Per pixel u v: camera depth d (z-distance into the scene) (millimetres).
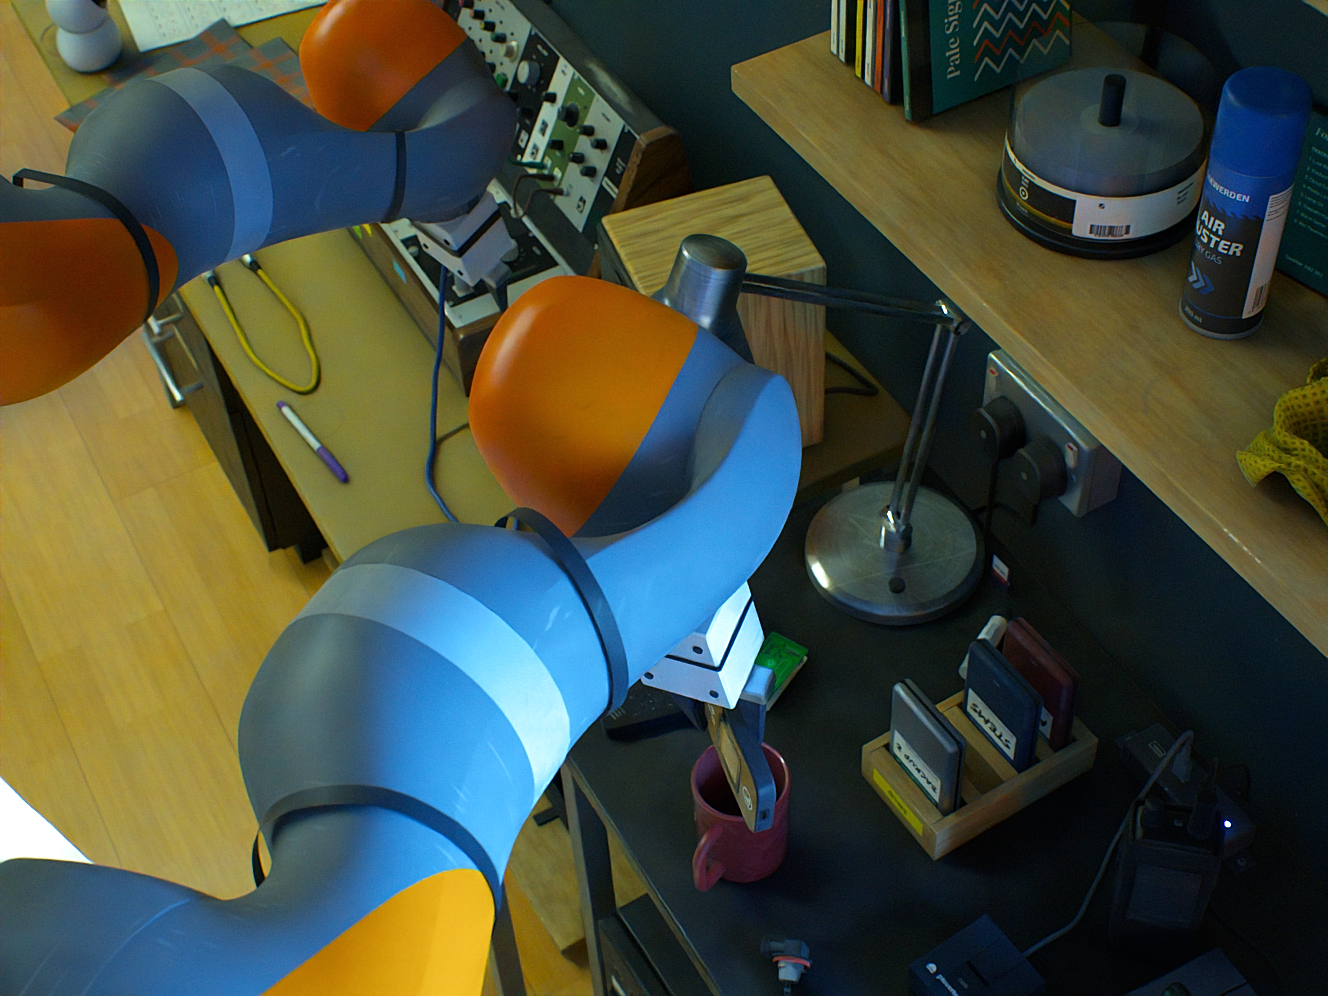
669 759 1617
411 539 825
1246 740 1620
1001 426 1651
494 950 2156
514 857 2398
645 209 1782
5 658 2712
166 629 2736
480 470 1884
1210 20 1301
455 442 1913
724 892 1524
